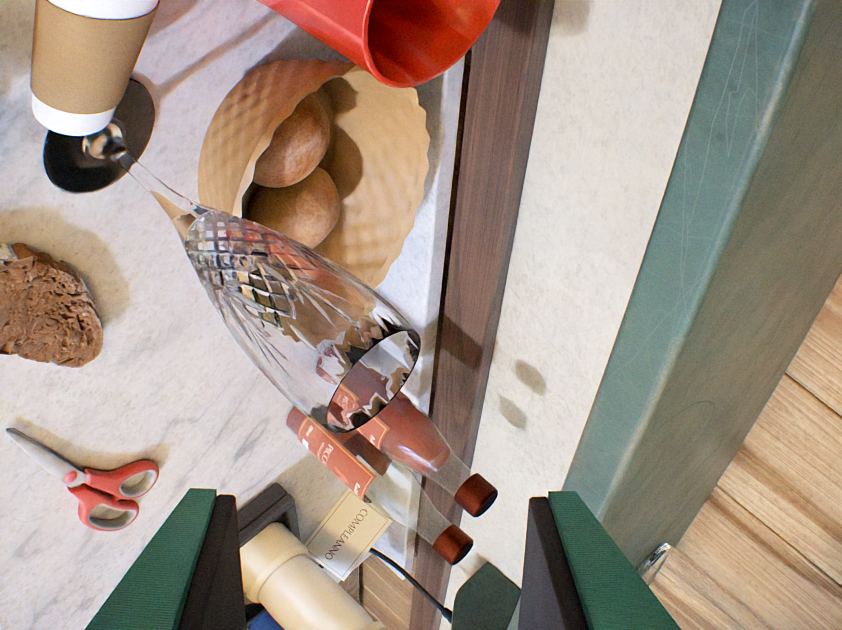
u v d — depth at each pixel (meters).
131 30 0.420
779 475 0.675
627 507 0.405
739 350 0.378
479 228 0.767
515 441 0.969
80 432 0.682
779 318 0.419
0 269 0.505
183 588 0.080
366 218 0.724
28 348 0.567
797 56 0.194
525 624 0.099
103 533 0.790
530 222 0.749
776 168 0.238
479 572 1.189
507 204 0.725
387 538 1.294
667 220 0.253
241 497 0.950
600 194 0.671
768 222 0.270
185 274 0.669
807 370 0.597
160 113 0.554
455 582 1.334
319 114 0.606
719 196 0.234
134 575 0.081
